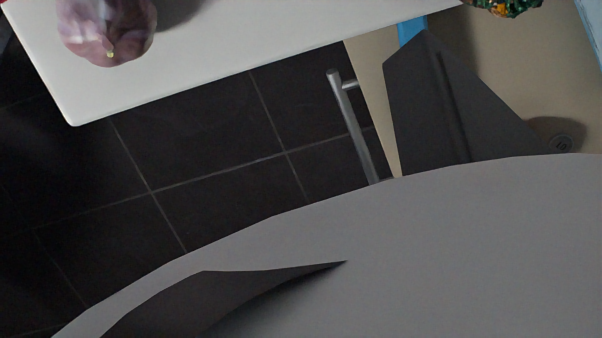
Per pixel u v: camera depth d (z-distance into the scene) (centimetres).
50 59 50.4
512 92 74.5
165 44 50.0
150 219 186.9
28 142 174.1
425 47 6.1
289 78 166.1
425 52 6.0
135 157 176.9
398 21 49.4
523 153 6.2
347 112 85.3
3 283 198.6
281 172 179.7
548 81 73.9
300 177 180.5
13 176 179.4
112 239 190.3
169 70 51.1
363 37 71.2
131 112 170.3
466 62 72.7
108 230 188.7
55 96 52.0
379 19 49.2
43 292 200.4
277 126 172.8
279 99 169.0
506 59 72.5
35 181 180.3
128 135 173.6
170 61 50.7
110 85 51.6
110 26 44.3
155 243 191.1
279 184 181.6
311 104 169.8
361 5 48.7
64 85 51.5
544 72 73.3
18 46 160.6
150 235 189.7
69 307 203.4
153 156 176.8
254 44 50.1
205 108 170.0
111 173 179.3
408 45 6.3
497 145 5.8
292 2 48.5
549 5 69.4
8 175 179.2
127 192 182.4
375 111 75.6
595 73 73.4
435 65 5.9
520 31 70.9
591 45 71.7
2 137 173.3
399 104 5.9
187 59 50.6
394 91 6.0
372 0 48.5
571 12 69.8
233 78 166.0
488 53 72.2
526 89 74.4
